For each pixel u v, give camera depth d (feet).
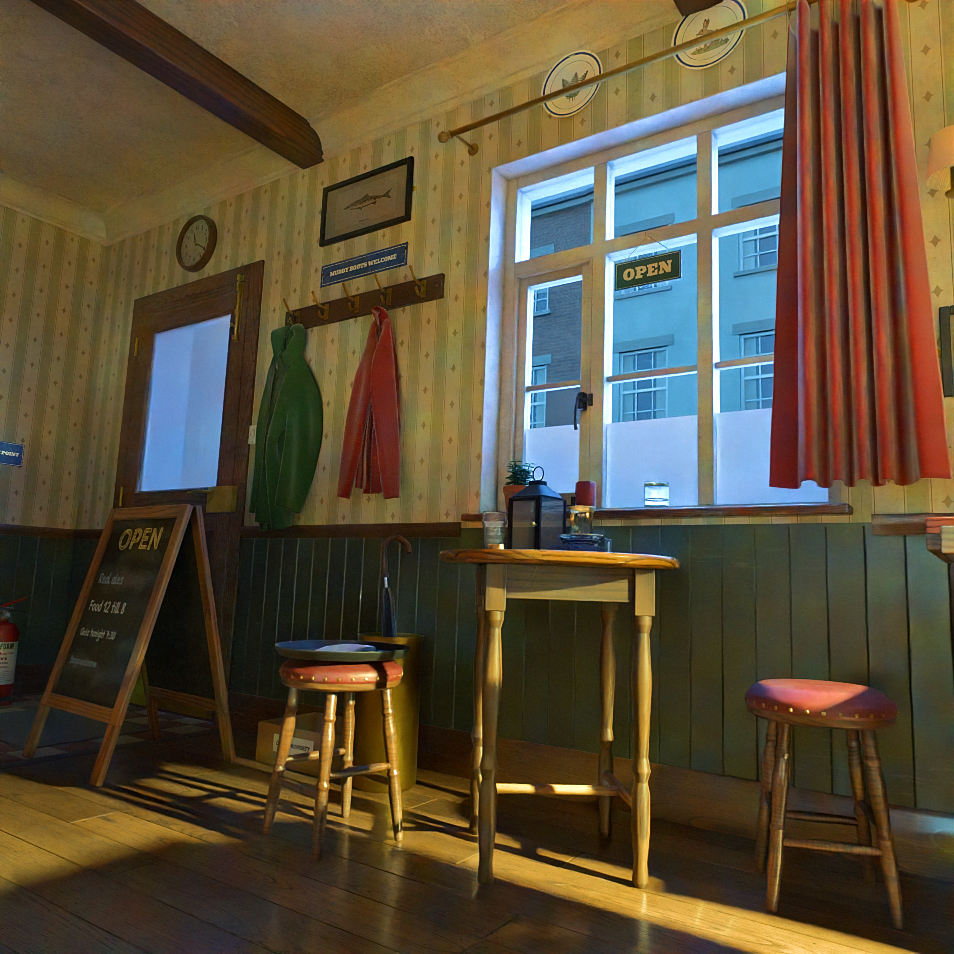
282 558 10.778
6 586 12.989
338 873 5.638
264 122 10.505
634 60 8.622
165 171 12.792
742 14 7.897
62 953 4.322
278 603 10.705
